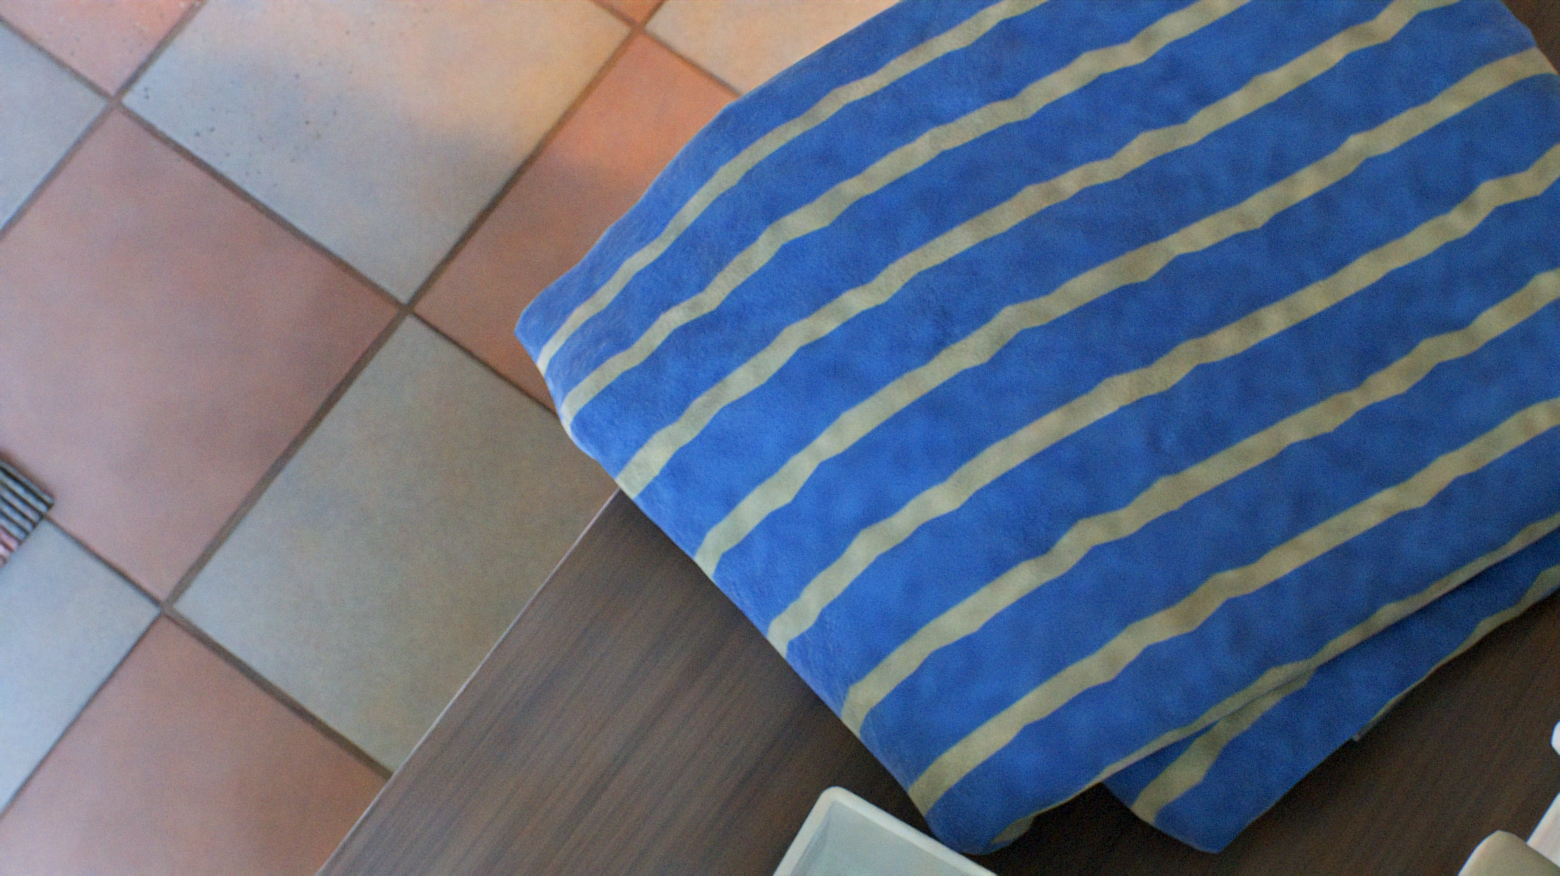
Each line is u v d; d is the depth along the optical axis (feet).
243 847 5.608
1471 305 2.802
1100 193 2.803
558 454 5.848
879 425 2.725
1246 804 2.703
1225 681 2.658
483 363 5.907
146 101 6.045
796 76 2.908
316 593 5.754
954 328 2.741
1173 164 2.824
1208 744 2.706
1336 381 2.773
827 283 2.783
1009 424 2.709
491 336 5.915
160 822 5.617
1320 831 2.775
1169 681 2.654
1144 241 2.784
